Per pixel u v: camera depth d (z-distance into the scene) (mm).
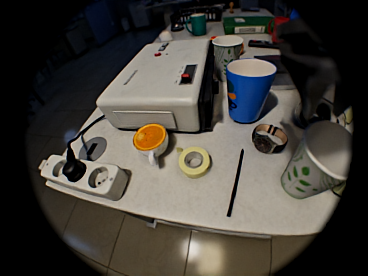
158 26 4078
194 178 251
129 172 278
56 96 2240
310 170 143
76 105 1905
